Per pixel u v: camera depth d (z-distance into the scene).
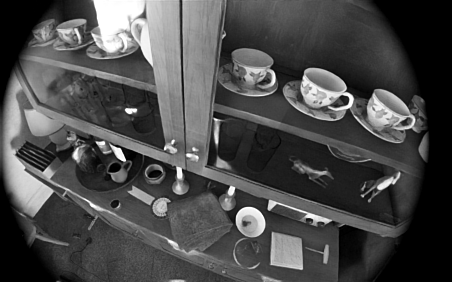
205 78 0.312
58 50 0.495
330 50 0.449
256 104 0.393
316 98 0.354
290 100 0.380
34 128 1.021
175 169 0.935
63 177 0.847
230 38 0.518
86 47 0.511
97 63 0.452
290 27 0.445
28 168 1.097
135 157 0.963
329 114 0.367
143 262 1.349
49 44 0.522
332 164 0.612
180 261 1.385
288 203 0.509
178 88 0.347
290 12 0.421
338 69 0.474
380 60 0.414
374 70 0.438
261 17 0.452
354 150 0.348
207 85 0.321
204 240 0.720
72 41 0.474
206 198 0.820
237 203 0.857
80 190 0.817
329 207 0.465
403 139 0.339
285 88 0.408
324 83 0.397
